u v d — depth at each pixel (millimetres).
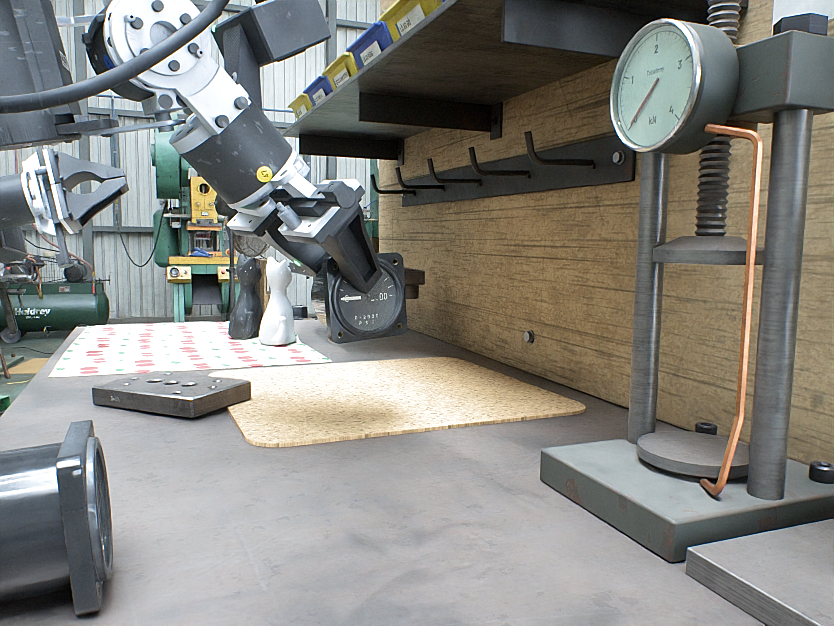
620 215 568
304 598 263
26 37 353
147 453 434
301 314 7569
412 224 1024
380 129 955
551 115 661
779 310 309
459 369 716
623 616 254
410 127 934
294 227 408
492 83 664
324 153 1024
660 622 250
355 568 287
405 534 321
